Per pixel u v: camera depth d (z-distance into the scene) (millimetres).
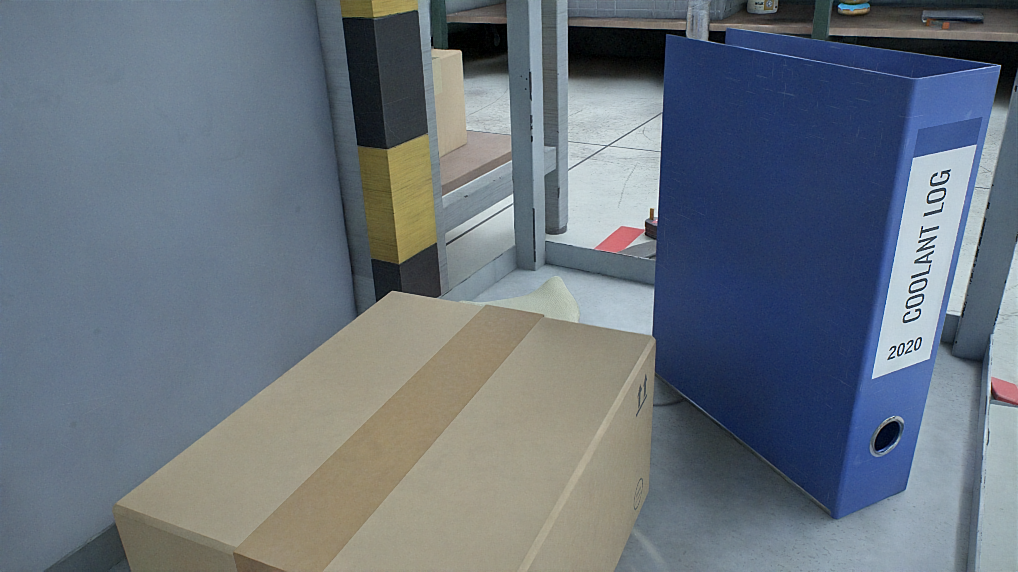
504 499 402
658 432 681
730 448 657
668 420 696
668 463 642
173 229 790
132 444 795
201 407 864
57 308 700
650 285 947
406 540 378
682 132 640
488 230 1514
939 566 531
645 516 587
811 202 528
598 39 3303
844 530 565
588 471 435
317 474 426
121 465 788
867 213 488
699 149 625
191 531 390
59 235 689
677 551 554
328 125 953
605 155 1949
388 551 372
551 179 1437
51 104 662
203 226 821
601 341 546
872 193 481
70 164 685
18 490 699
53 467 725
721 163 604
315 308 995
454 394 492
